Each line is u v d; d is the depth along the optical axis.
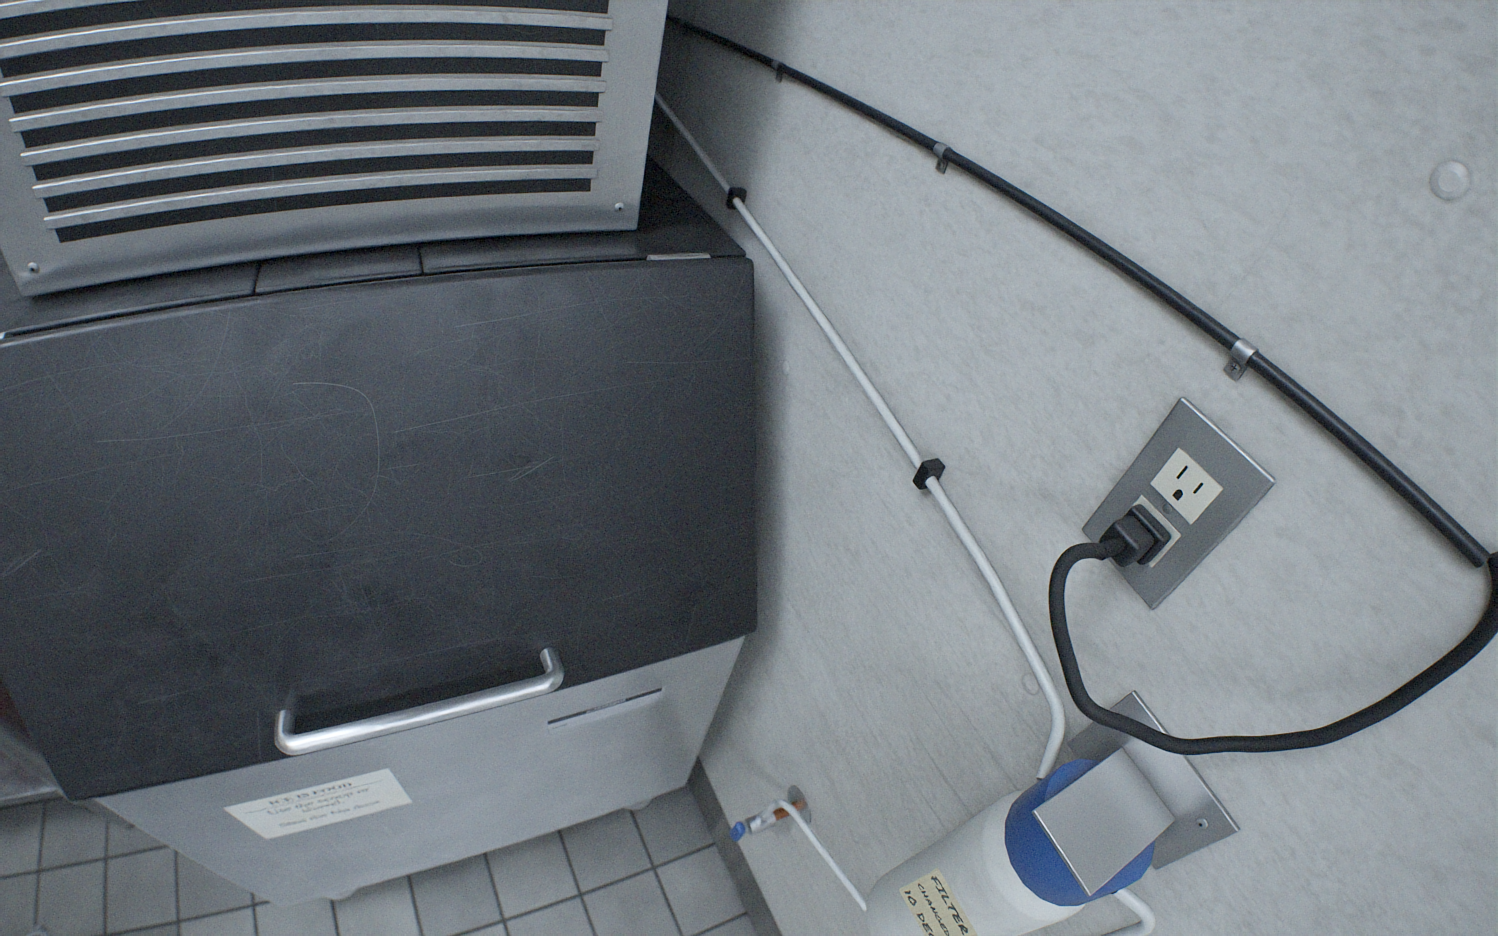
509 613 0.595
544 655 0.616
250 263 0.468
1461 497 0.203
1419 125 0.189
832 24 0.517
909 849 0.636
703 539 0.673
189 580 0.448
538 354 0.540
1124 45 0.302
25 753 0.713
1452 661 0.203
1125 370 0.354
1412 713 0.227
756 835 1.034
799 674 0.797
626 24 0.464
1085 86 0.332
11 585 0.374
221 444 0.437
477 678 0.598
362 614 0.528
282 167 0.423
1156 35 0.284
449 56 0.423
